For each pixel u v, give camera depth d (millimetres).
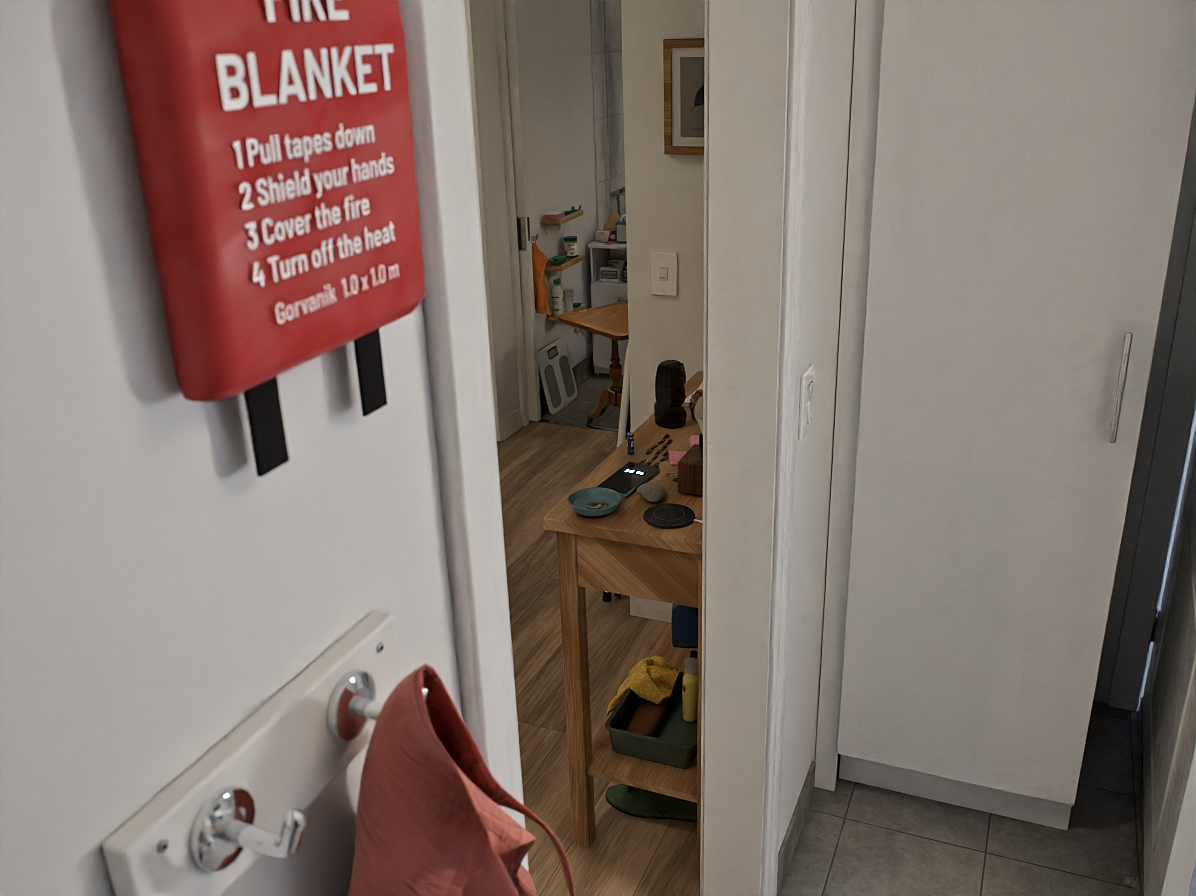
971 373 1951
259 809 550
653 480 2143
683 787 2159
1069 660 2074
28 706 429
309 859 625
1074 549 1991
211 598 522
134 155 445
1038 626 2074
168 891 494
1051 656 2086
